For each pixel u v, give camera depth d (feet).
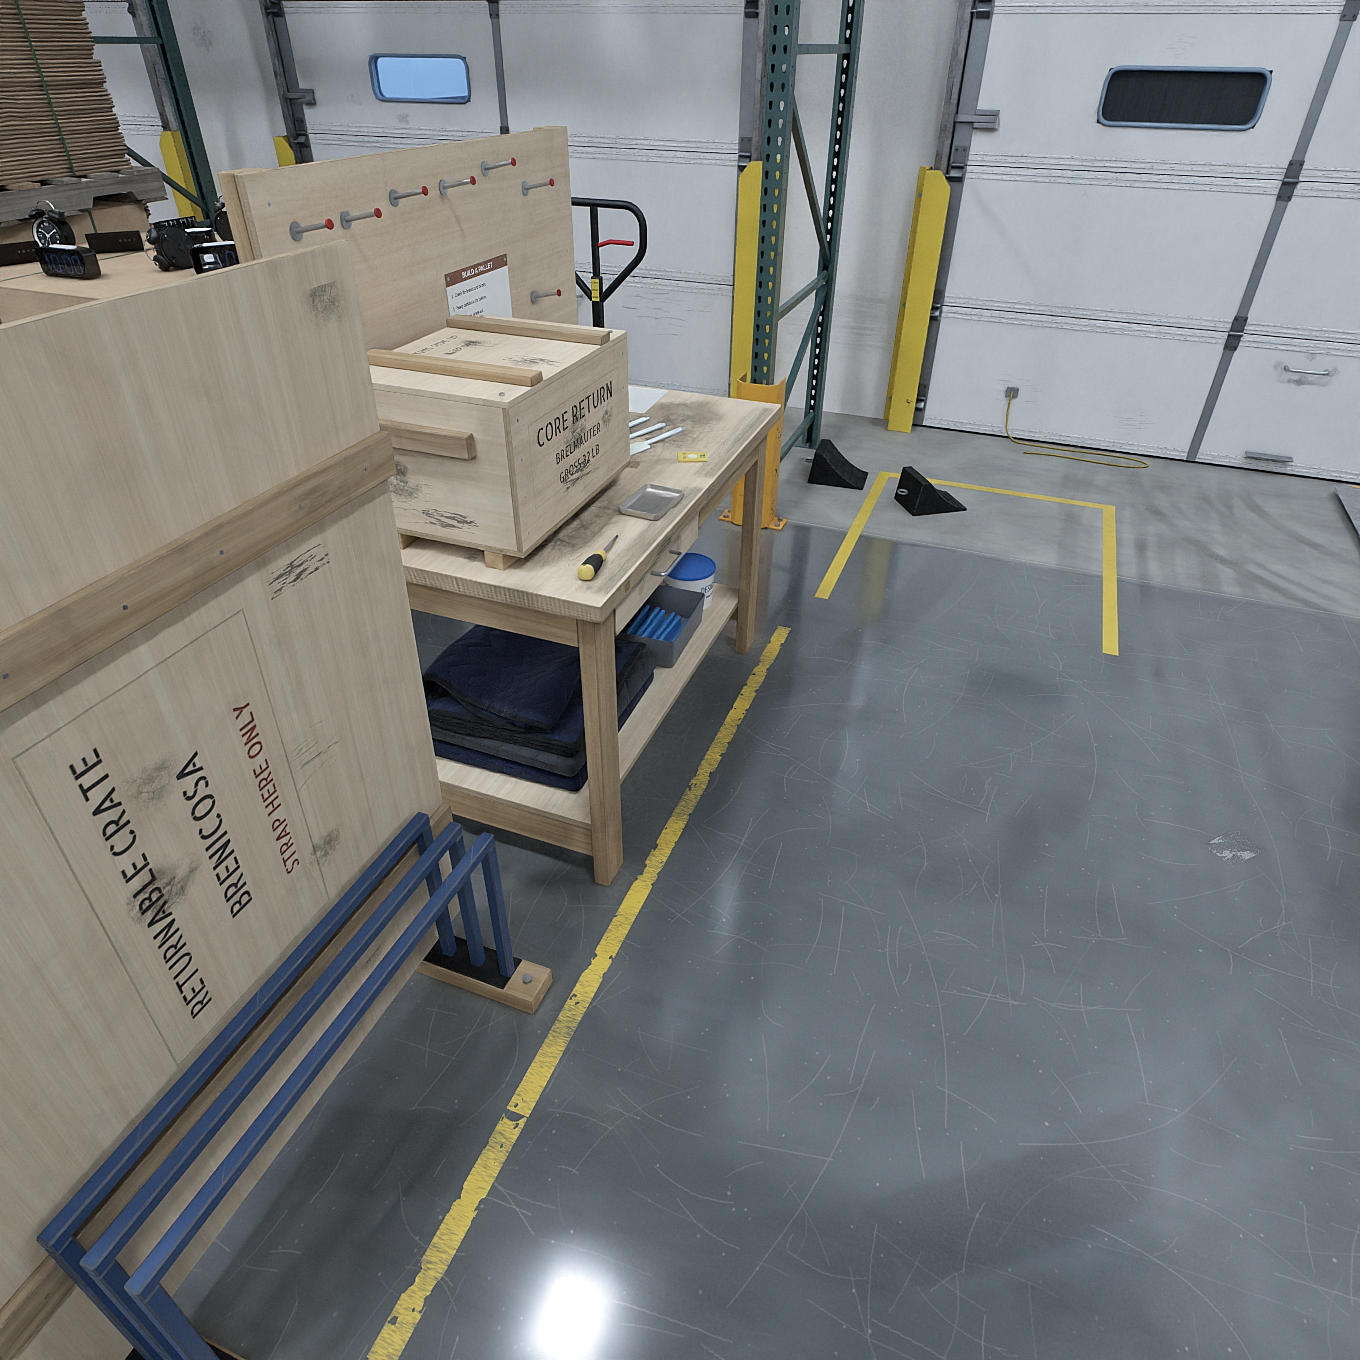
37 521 3.028
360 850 5.320
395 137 16.515
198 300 3.404
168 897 3.982
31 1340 3.859
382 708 5.182
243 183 4.927
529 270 7.803
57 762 3.314
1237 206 12.599
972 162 13.455
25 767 3.201
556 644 7.680
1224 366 13.682
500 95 15.391
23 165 11.068
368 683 4.997
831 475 13.616
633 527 6.419
